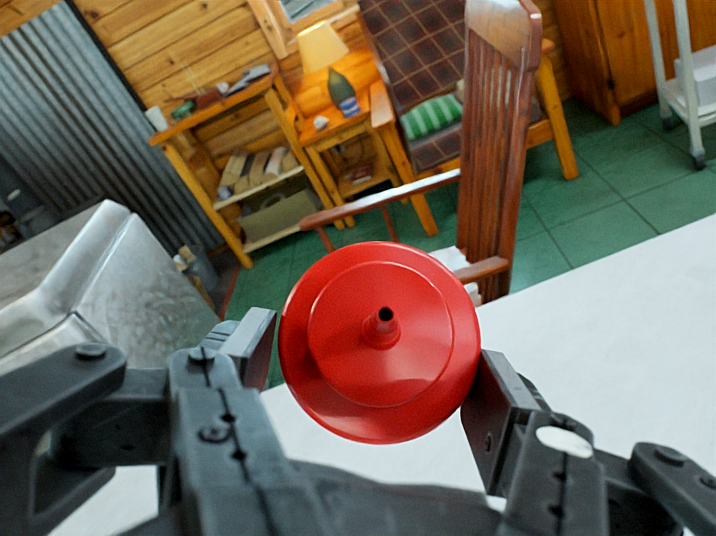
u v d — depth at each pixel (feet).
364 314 0.430
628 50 7.753
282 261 9.925
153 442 0.317
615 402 2.041
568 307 2.536
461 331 0.462
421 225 8.681
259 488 0.185
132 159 10.311
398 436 0.440
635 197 6.813
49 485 0.291
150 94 9.765
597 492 0.238
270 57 9.453
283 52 9.349
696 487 0.293
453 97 8.005
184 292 5.822
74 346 0.318
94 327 4.124
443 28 8.424
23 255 4.867
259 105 9.808
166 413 0.315
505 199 3.276
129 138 10.086
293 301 0.470
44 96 9.629
